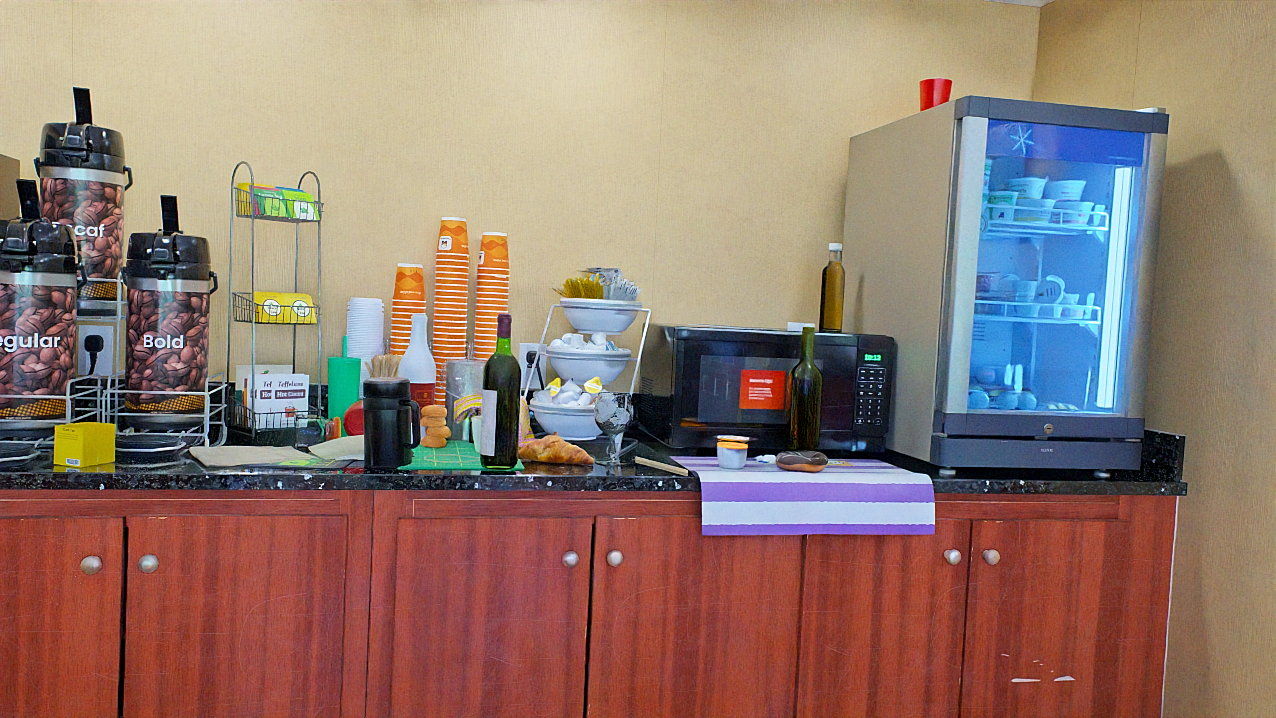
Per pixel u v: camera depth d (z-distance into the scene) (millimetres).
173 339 1966
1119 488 2124
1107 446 2152
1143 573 2183
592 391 2183
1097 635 2146
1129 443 2163
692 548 1932
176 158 2288
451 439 2248
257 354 2355
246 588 1755
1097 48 2502
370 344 2305
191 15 2275
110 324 2282
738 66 2564
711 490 1905
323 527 1776
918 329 2185
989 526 2071
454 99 2413
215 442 2055
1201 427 2131
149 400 1961
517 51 2439
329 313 2384
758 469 2034
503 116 2442
